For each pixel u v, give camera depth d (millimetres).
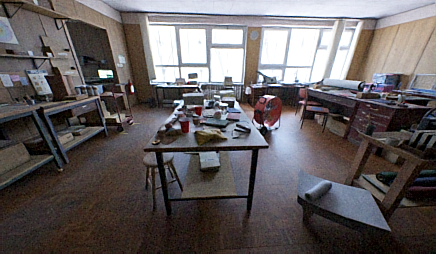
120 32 4419
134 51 4825
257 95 4832
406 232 1235
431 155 1016
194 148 1045
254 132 1283
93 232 1218
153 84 5208
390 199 1186
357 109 2579
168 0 3615
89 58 4821
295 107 5077
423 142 1040
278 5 3859
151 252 1090
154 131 3121
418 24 3945
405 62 4221
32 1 2006
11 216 1343
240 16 4630
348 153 2370
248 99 5549
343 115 3220
